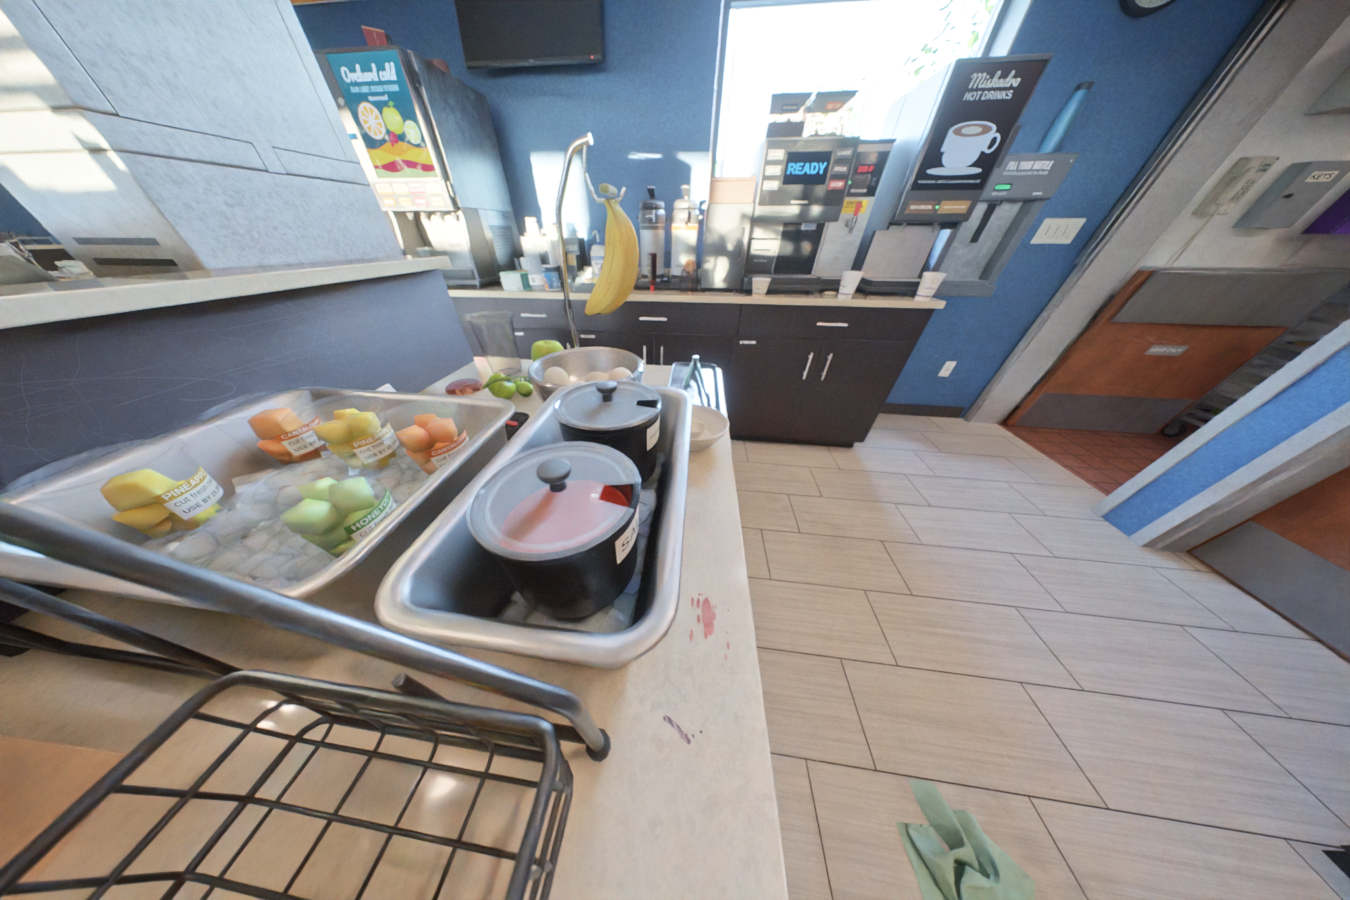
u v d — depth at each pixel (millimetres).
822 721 931
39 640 198
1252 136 1430
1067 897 685
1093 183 1584
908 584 1294
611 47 1499
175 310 317
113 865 154
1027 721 932
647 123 1646
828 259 1646
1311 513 1141
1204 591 1272
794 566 1363
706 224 1449
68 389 266
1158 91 1385
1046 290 1883
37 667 224
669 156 1716
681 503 220
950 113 1144
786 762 859
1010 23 1364
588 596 202
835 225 1555
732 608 261
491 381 534
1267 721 933
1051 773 842
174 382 320
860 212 1512
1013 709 955
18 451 248
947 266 1843
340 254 533
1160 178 1497
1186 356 1910
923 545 1456
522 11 1409
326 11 1540
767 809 170
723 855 157
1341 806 795
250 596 89
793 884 698
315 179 491
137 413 300
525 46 1459
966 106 1129
